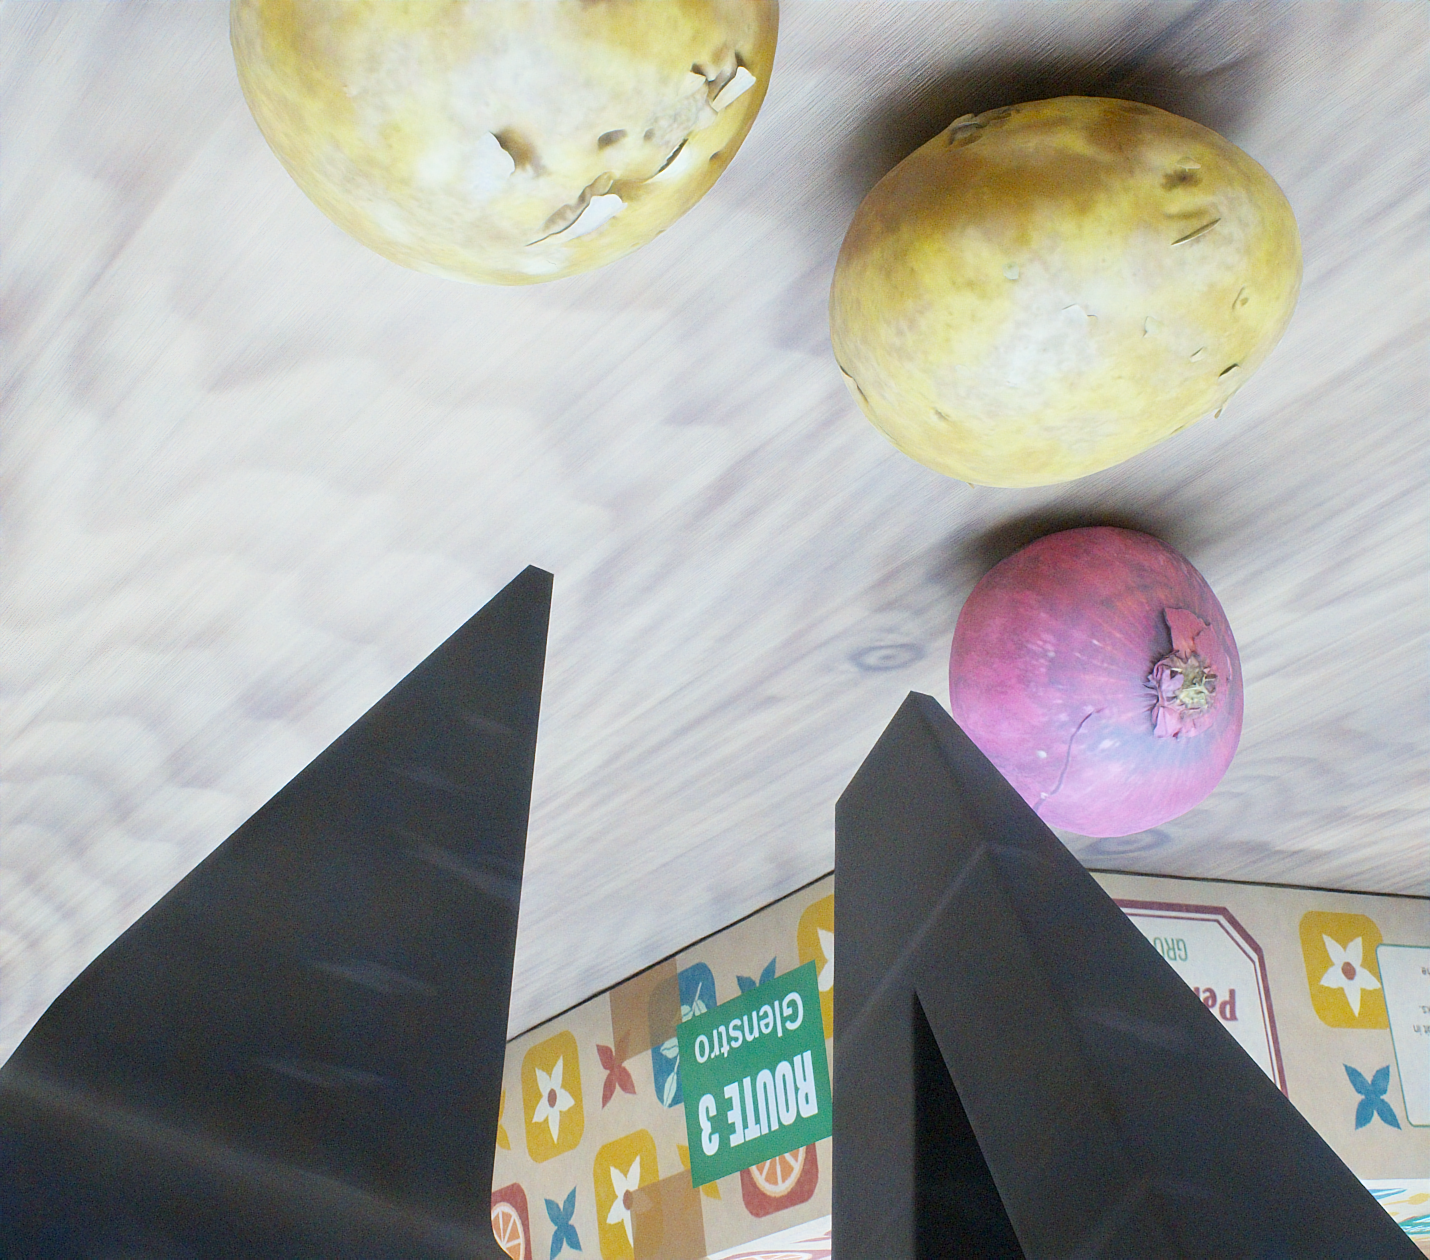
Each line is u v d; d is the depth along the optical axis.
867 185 0.462
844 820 0.154
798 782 0.772
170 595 0.595
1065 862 0.140
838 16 0.412
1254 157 0.466
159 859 0.775
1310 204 0.484
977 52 0.426
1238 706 0.594
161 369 0.495
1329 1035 0.929
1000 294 0.405
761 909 0.896
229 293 0.471
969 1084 0.133
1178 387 0.420
